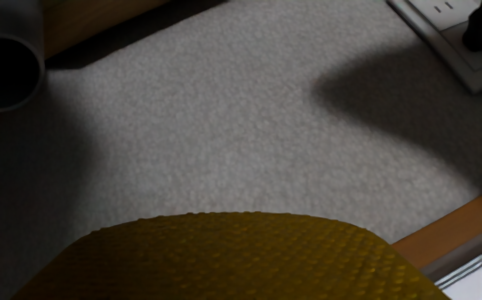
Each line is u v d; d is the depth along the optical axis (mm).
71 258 112
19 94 303
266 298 89
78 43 405
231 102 329
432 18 327
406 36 333
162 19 397
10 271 286
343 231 137
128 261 112
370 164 281
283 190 283
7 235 303
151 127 331
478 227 234
